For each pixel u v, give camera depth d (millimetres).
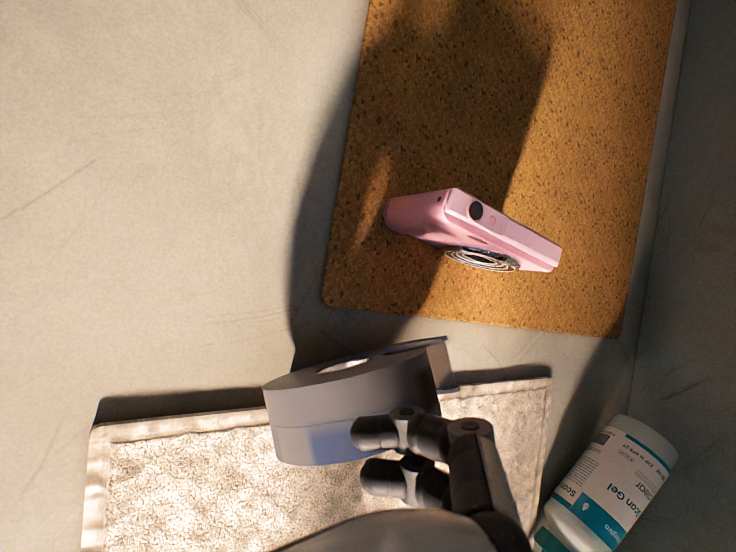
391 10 230
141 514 185
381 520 66
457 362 286
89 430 175
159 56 177
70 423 172
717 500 347
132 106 173
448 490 118
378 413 153
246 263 204
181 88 182
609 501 315
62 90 161
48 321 165
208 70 187
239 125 196
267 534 218
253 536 214
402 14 234
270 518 218
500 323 301
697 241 381
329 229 226
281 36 203
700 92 393
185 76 182
